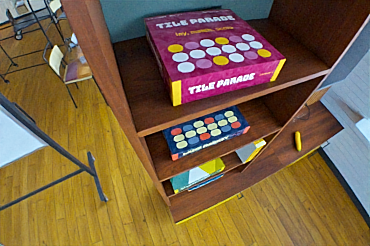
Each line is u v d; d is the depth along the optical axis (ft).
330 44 1.422
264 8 1.877
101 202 5.300
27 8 12.616
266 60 1.116
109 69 0.608
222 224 5.172
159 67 1.247
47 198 5.152
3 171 5.436
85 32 0.466
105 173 5.856
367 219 5.007
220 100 1.171
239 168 4.261
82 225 4.837
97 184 5.234
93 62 0.554
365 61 4.113
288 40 1.723
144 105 1.112
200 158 2.109
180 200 3.857
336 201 5.600
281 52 1.569
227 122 2.229
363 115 4.615
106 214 5.108
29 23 10.343
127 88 1.189
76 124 6.893
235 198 5.647
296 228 5.109
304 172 6.245
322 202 5.591
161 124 1.041
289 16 1.721
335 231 4.995
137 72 1.286
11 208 4.758
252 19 1.938
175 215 3.668
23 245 4.193
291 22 1.729
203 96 1.154
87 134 6.668
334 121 5.418
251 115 2.522
